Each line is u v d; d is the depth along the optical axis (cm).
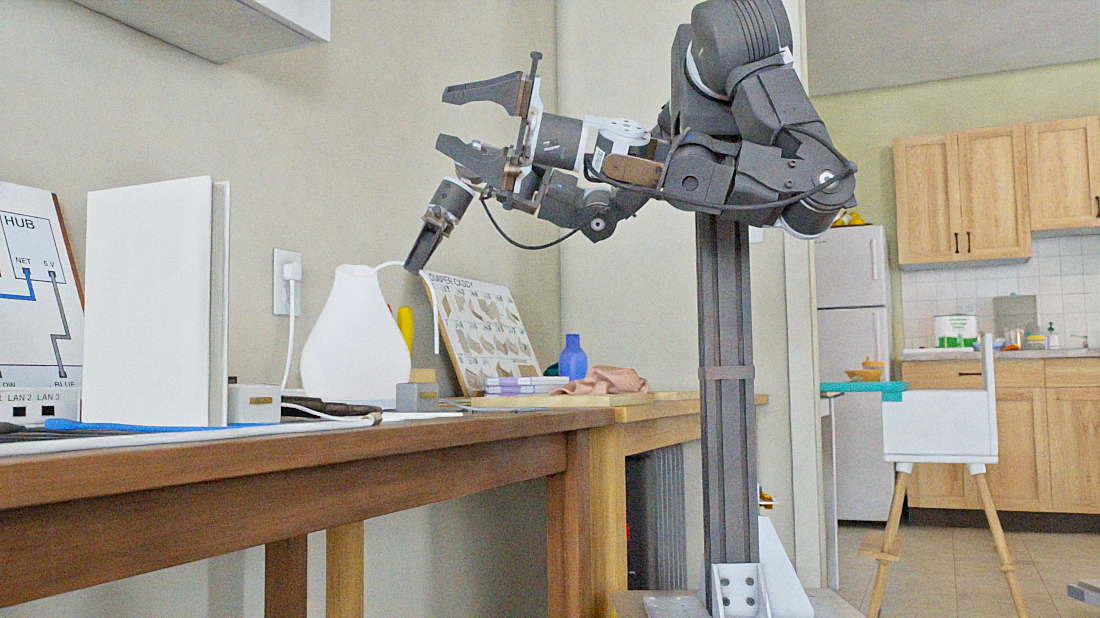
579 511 125.7
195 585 138.7
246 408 86.3
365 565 179.1
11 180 114.0
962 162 505.9
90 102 125.3
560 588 125.5
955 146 507.9
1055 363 456.4
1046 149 490.7
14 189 110.8
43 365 103.7
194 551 63.3
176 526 61.9
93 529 55.9
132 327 79.5
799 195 89.4
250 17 129.4
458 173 142.6
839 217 561.9
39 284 108.0
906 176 517.7
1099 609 304.0
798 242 250.0
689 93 114.1
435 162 211.6
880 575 259.9
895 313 545.3
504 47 249.1
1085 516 453.6
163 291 78.4
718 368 114.8
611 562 139.3
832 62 511.5
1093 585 289.0
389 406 134.7
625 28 276.1
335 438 71.3
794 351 248.4
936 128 543.5
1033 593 327.8
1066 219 483.9
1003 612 301.9
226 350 78.2
